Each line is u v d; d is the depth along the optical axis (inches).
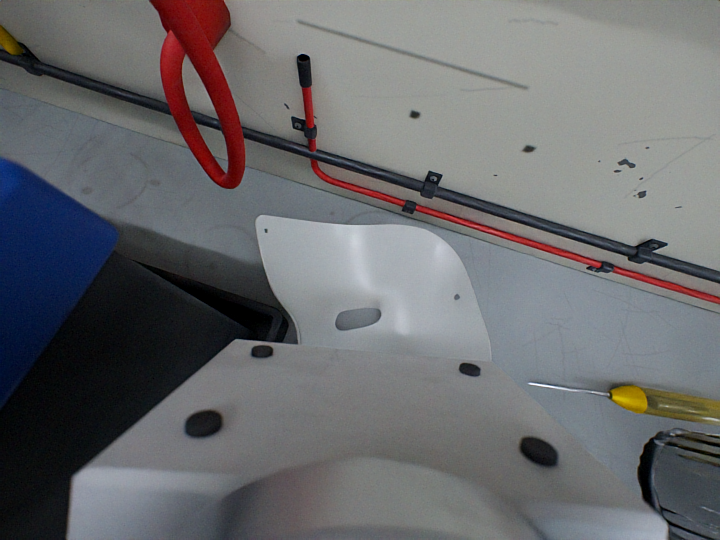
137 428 2.19
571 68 5.40
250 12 6.23
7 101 11.78
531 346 10.01
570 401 9.52
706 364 10.22
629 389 9.21
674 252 8.73
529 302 10.52
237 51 7.13
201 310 5.40
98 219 2.81
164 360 4.78
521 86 5.90
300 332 8.78
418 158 8.45
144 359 4.29
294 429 2.34
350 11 5.64
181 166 11.38
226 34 6.83
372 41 6.00
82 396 3.46
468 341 8.92
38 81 10.71
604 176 7.16
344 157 9.26
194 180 11.22
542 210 8.79
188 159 11.50
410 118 7.35
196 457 1.97
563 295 10.70
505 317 10.29
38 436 3.12
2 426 2.75
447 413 2.77
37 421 3.05
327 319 9.02
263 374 3.17
